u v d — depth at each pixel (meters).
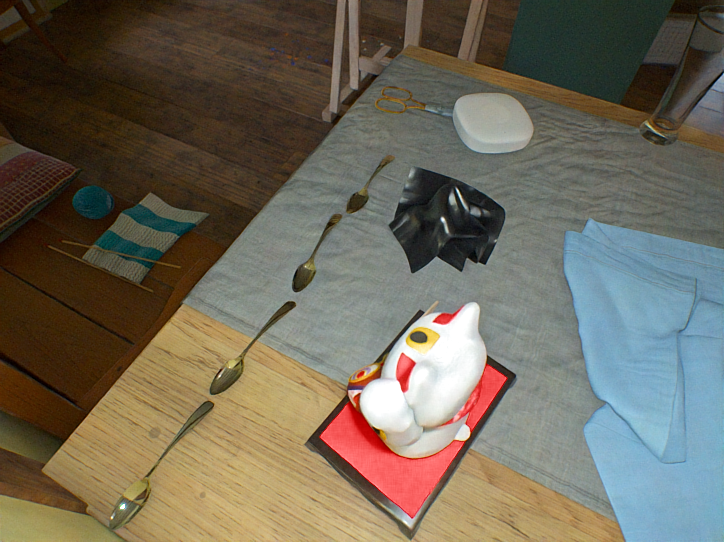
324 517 0.395
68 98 2.125
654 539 0.384
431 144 0.670
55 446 0.704
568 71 1.593
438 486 0.395
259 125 2.022
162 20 2.539
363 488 0.394
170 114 2.061
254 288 0.526
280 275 0.536
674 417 0.427
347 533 0.388
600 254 0.541
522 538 0.387
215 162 1.884
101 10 2.592
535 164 0.649
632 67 1.486
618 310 0.505
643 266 0.536
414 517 0.381
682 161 0.658
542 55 1.595
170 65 2.284
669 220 0.592
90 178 1.826
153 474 0.412
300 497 0.403
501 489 0.409
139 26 2.501
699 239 0.575
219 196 1.780
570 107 0.726
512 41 1.607
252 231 0.573
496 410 0.448
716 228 0.586
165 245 1.099
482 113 0.655
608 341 0.481
